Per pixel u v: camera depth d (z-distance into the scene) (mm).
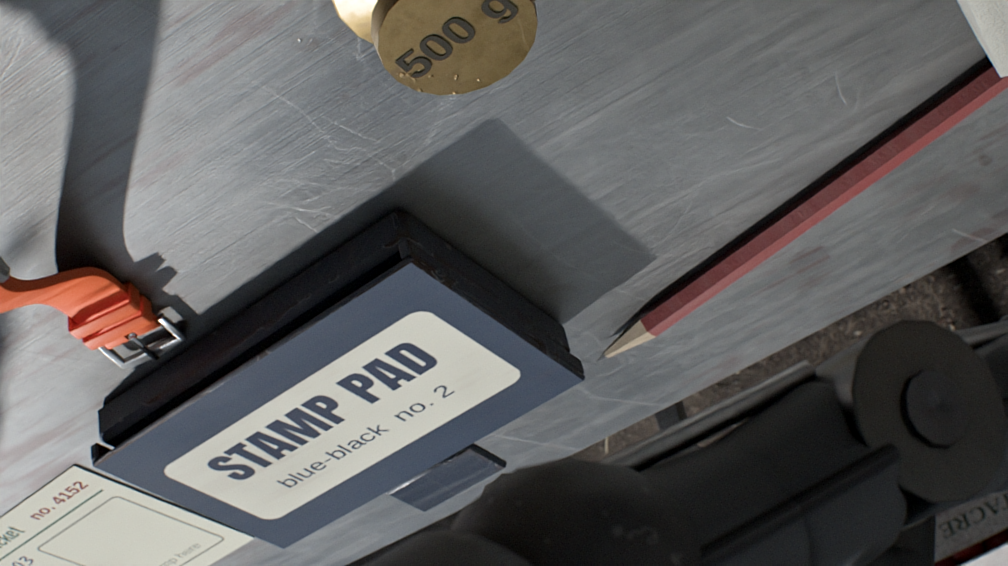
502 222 362
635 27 318
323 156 331
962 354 104
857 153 368
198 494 397
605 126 342
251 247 350
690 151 355
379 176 340
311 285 354
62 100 300
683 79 334
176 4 287
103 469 378
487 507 91
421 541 88
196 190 331
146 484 388
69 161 315
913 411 100
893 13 330
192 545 455
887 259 409
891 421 99
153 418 377
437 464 410
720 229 382
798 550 93
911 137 358
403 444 397
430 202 351
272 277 361
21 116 301
